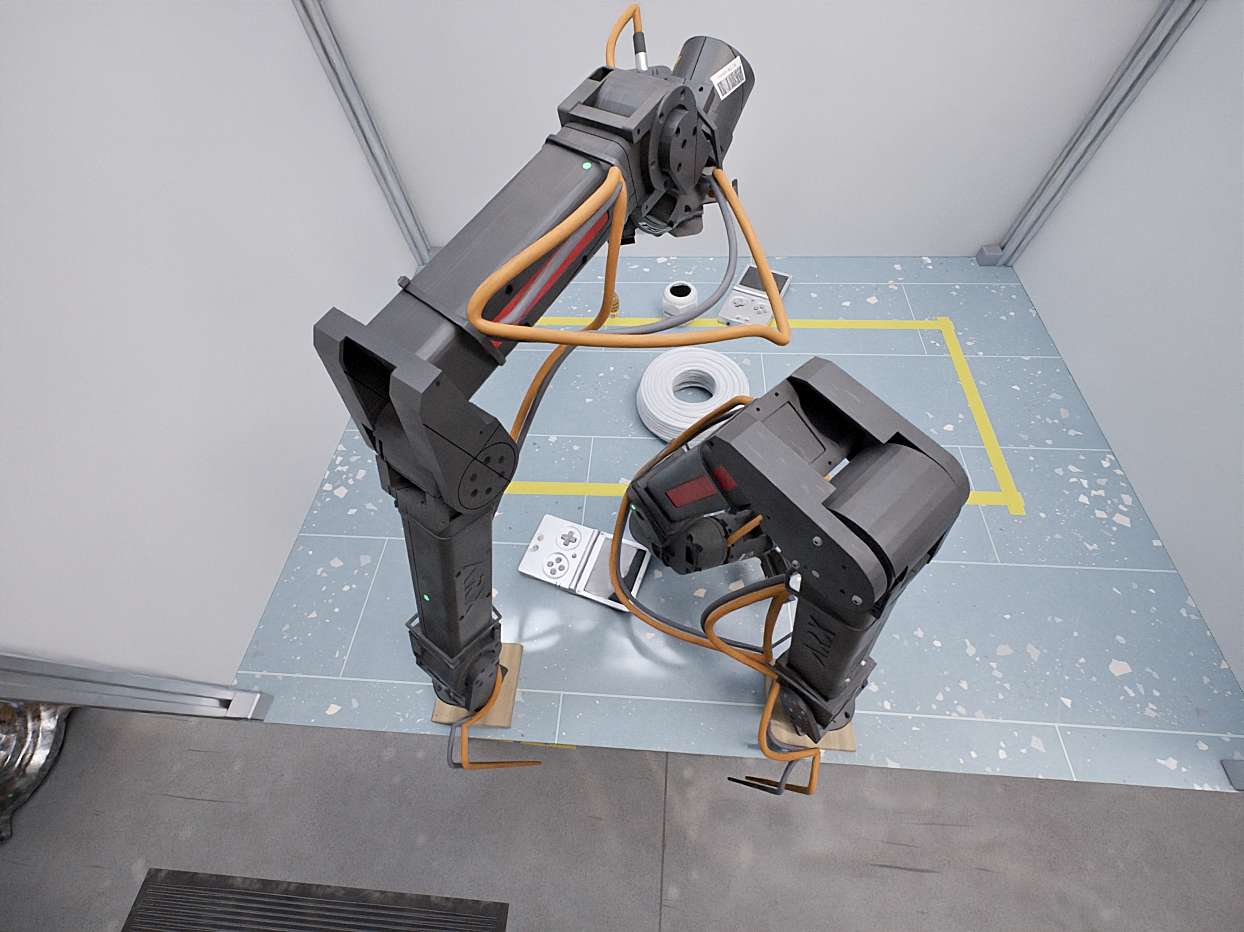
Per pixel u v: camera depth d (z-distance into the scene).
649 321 0.884
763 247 0.947
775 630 0.594
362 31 0.696
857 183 0.833
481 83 0.742
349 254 0.783
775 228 0.912
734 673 0.571
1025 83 0.700
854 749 0.515
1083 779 0.503
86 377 0.432
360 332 0.248
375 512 0.704
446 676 0.456
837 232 0.911
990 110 0.730
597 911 1.101
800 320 0.868
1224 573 0.558
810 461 0.277
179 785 1.267
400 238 0.931
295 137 0.663
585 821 1.188
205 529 0.549
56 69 0.404
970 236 0.902
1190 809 1.148
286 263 0.654
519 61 0.715
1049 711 0.536
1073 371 0.772
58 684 0.399
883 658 0.572
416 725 0.557
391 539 0.681
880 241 0.921
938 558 0.631
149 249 0.481
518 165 0.843
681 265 0.963
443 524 0.315
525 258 0.242
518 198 0.280
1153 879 1.087
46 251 0.401
